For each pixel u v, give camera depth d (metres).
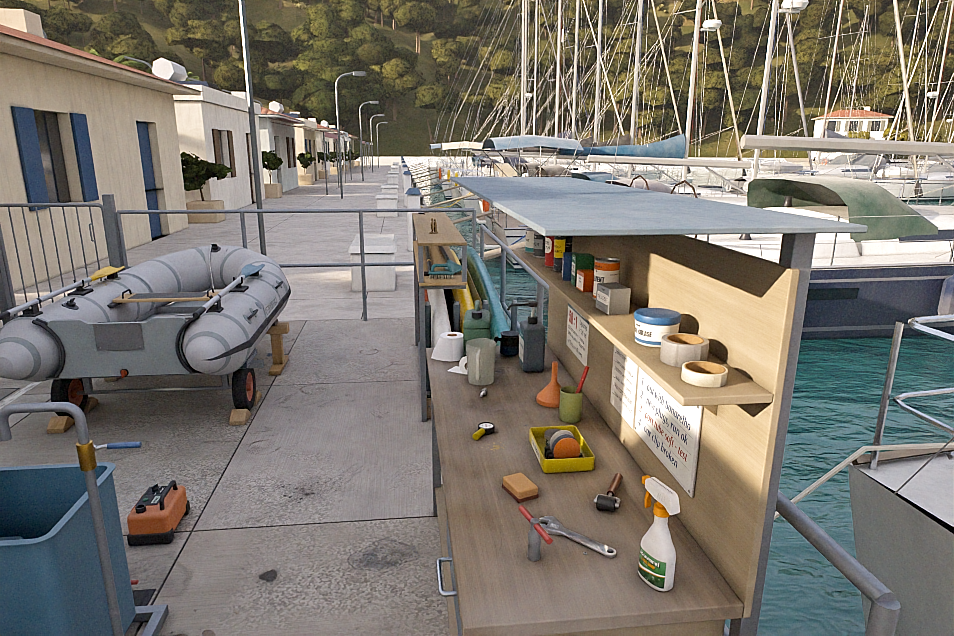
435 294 4.334
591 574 1.372
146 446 3.841
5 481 2.140
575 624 1.247
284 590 2.594
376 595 2.568
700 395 1.152
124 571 2.225
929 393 2.513
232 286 4.197
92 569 2.002
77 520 1.920
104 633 2.069
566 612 1.259
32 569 1.769
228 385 4.308
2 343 3.495
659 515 1.296
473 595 1.306
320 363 5.345
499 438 2.017
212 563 2.761
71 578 1.877
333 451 3.790
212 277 5.612
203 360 3.557
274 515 3.125
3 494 2.151
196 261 5.530
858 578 1.134
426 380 4.208
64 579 1.839
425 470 3.571
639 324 1.443
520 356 2.654
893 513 2.408
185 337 3.711
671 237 1.584
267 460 3.676
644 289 1.771
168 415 4.289
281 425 4.143
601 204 1.409
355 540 2.928
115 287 4.599
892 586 2.532
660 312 1.459
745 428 1.262
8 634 1.813
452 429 2.080
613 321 1.649
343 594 2.573
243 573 2.697
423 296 3.981
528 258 2.603
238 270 5.435
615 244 2.001
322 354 5.580
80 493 2.182
